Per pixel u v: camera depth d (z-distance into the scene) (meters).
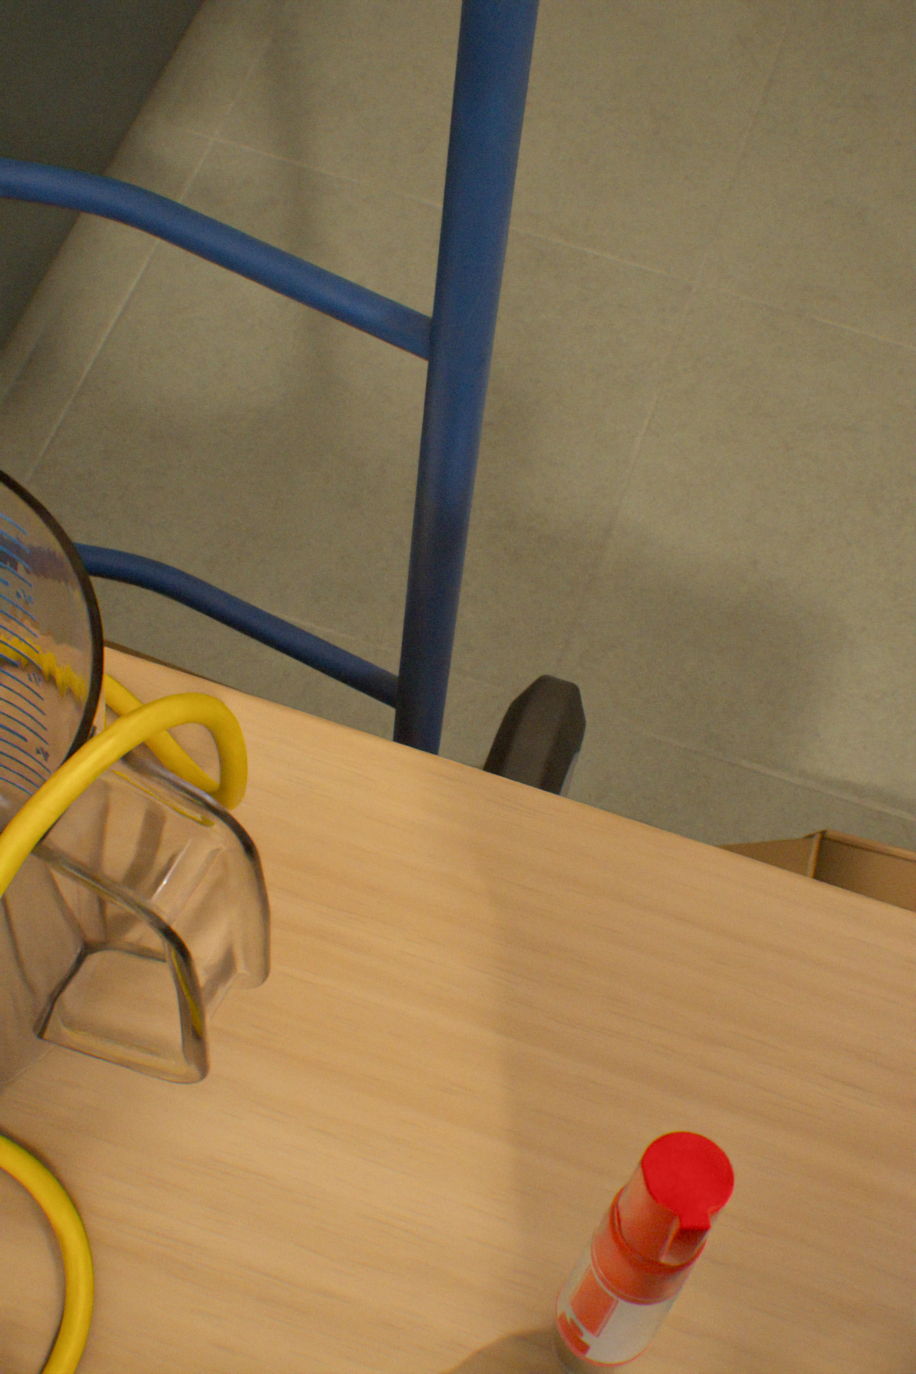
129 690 0.591
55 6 1.466
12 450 1.537
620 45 1.796
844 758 1.455
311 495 1.536
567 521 1.540
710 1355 0.509
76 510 1.515
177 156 1.695
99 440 1.547
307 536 1.517
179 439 1.553
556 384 1.604
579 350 1.623
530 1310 0.511
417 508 0.915
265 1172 0.524
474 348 0.813
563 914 0.565
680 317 1.647
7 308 1.556
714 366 1.624
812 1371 0.509
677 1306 0.514
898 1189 0.533
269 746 0.585
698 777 1.439
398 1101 0.536
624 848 0.577
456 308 0.793
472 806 0.580
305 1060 0.539
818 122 1.766
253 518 1.522
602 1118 0.537
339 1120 0.532
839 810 1.434
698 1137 0.397
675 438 1.586
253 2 1.791
